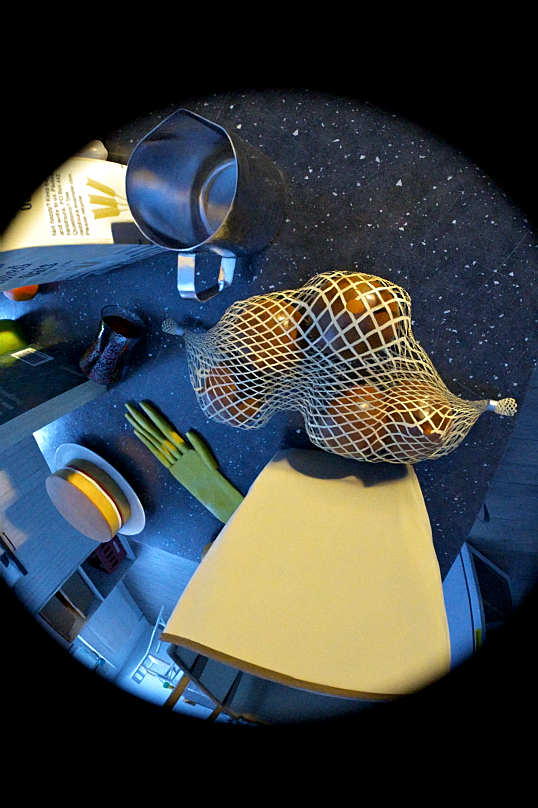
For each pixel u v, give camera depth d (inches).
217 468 16.52
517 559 53.80
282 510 9.80
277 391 12.91
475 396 10.26
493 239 7.86
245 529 9.02
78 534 83.46
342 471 11.67
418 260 8.93
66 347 16.12
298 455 12.98
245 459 15.49
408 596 6.45
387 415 9.59
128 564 107.51
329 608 6.56
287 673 5.26
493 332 9.10
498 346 9.23
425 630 5.57
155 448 17.14
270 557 8.08
